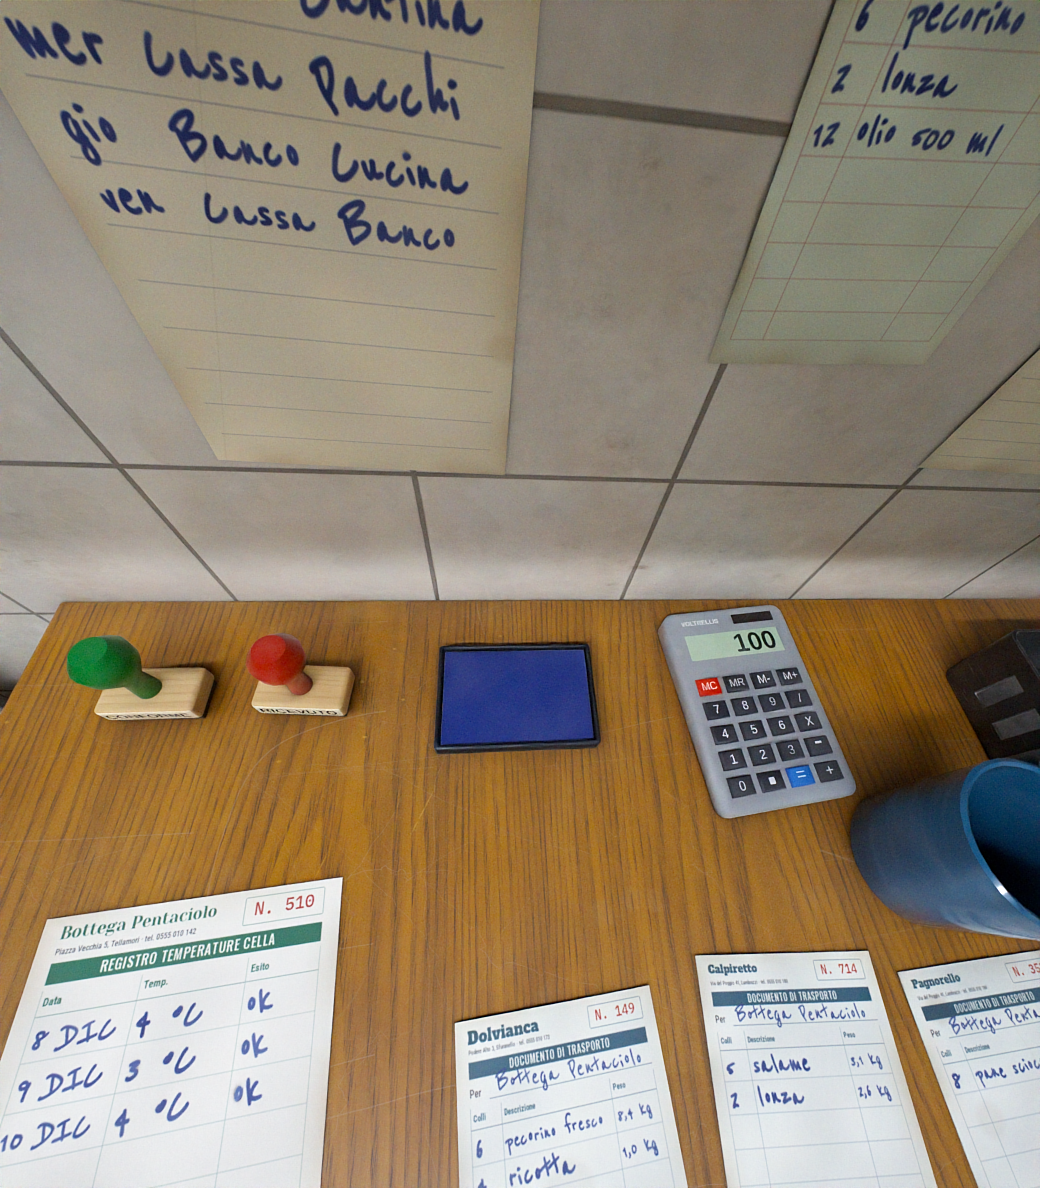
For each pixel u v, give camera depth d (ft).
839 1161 0.757
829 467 0.914
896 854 0.879
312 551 1.032
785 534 1.088
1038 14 0.434
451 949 0.853
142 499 0.873
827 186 0.533
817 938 0.917
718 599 1.319
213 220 0.524
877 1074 0.817
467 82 0.447
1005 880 0.909
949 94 0.475
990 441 0.877
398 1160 0.714
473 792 0.992
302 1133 0.717
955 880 0.772
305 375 0.684
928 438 0.868
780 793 1.012
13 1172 0.670
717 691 1.098
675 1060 0.804
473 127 0.474
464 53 0.432
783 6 0.423
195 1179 0.683
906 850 0.858
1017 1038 0.862
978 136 0.504
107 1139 0.695
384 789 0.979
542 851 0.948
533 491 0.919
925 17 0.431
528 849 0.947
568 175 0.514
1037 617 1.390
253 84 0.440
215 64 0.428
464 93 0.453
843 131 0.494
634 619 1.251
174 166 0.484
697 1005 0.845
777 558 1.169
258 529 0.961
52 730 0.975
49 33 0.407
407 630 1.171
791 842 1.002
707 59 0.448
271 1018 0.779
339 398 0.718
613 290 0.617
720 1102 0.780
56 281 0.568
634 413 0.781
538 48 0.435
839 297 0.638
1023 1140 0.792
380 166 0.494
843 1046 0.832
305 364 0.670
